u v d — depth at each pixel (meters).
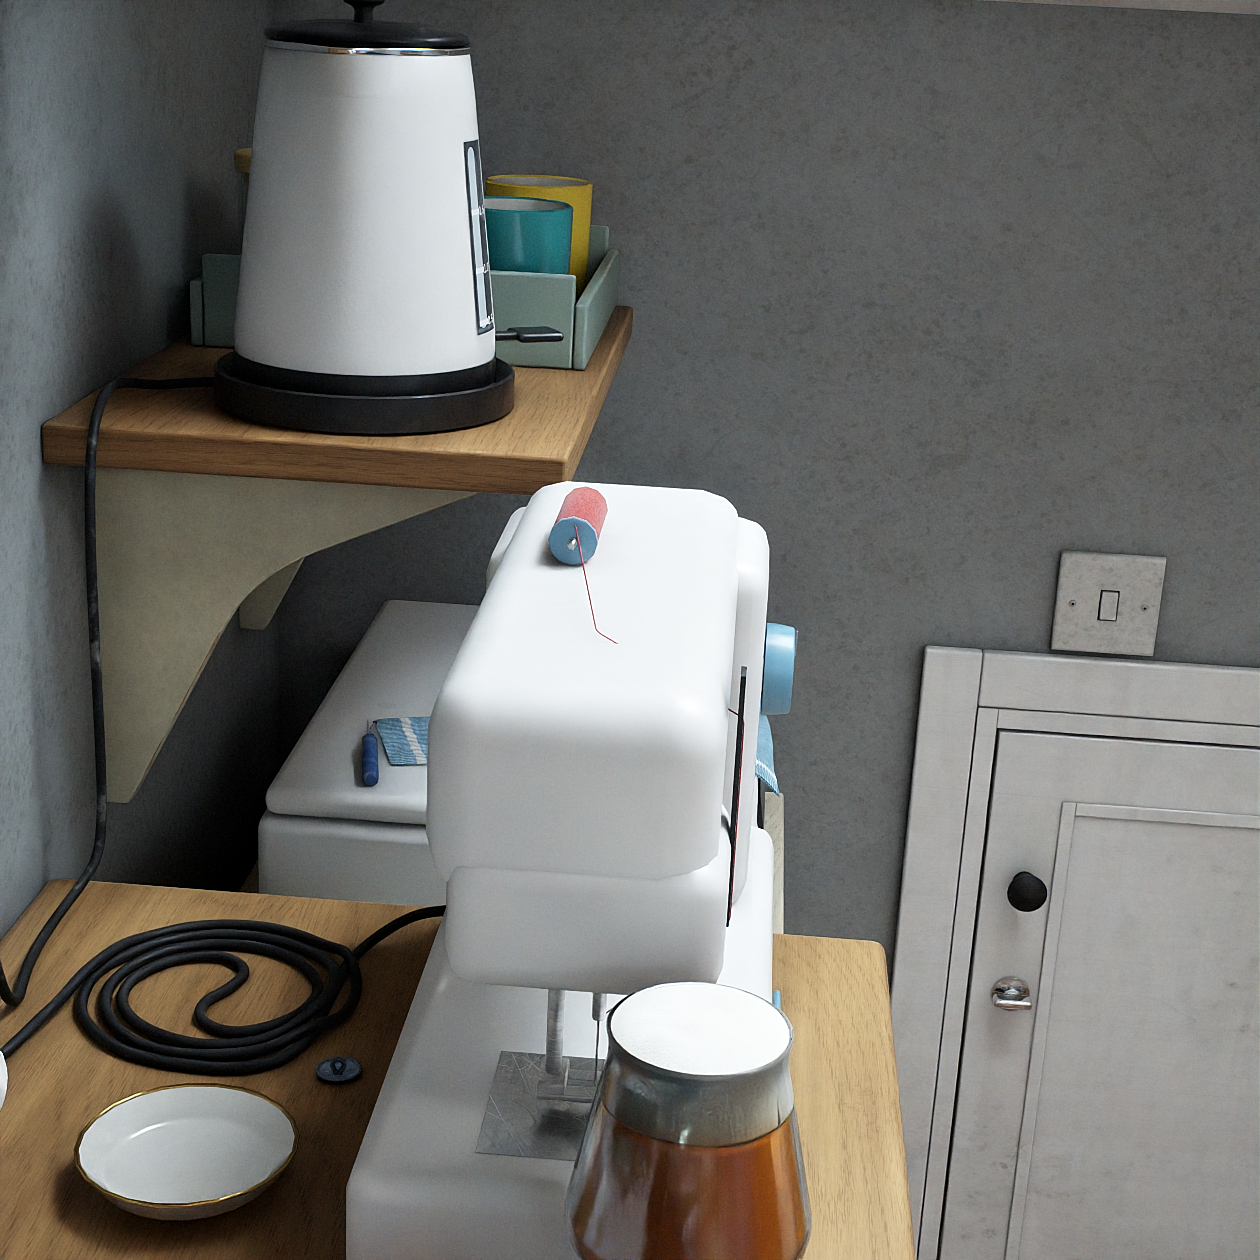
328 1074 1.008
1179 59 1.567
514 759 0.758
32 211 1.109
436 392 1.170
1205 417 1.653
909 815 1.769
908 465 1.684
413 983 1.103
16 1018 1.048
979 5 1.565
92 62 1.190
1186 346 1.636
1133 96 1.578
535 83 1.609
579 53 1.599
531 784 0.761
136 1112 0.943
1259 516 1.675
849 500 1.697
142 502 1.230
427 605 1.674
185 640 1.257
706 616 0.861
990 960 1.805
